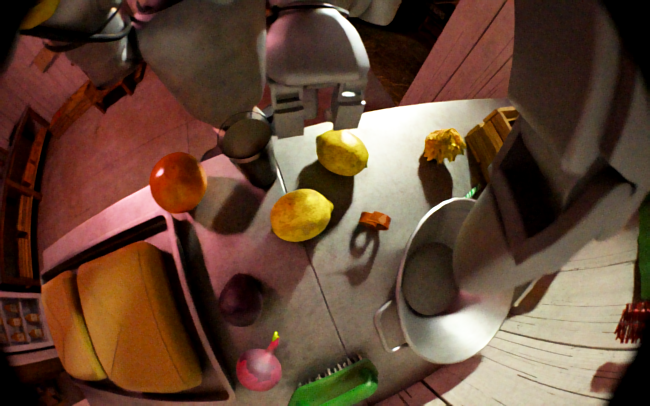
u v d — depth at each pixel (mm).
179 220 328
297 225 278
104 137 1240
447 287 330
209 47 210
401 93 1541
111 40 71
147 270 248
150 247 269
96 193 1114
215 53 224
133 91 1383
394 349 216
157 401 198
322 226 297
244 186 353
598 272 147
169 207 259
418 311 316
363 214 333
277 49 127
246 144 245
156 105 1348
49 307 165
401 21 1942
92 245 260
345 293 323
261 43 282
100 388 169
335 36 131
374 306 321
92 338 185
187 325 280
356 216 356
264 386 215
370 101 1476
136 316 221
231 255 323
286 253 332
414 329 256
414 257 340
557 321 174
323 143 319
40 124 894
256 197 350
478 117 455
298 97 160
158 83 1413
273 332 298
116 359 188
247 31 232
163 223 320
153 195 247
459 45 668
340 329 307
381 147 394
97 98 1100
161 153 1245
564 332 138
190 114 313
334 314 313
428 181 385
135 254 248
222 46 223
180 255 285
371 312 318
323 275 328
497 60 528
